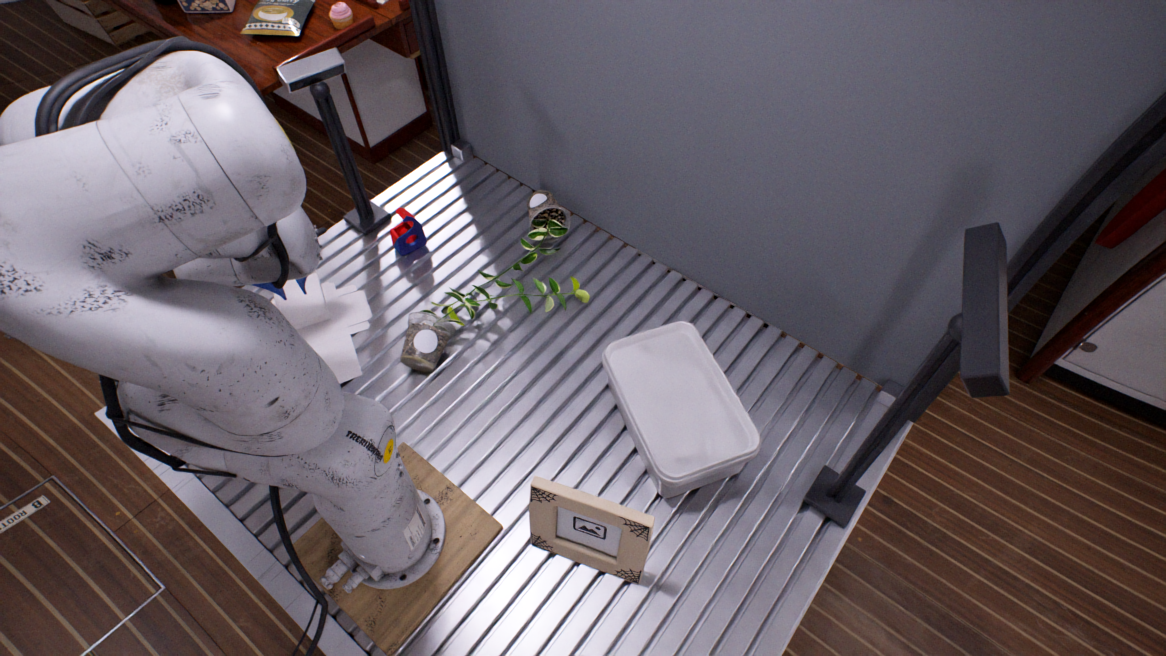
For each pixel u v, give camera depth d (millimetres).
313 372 495
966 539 1768
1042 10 589
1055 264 2343
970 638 1629
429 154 2701
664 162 982
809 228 888
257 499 889
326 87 986
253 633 1630
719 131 881
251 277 716
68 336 358
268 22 1824
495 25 1032
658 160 988
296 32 1827
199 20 1887
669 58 858
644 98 928
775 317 1044
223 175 377
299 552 837
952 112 679
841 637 1624
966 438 1942
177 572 1718
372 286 1109
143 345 375
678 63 854
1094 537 1782
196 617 1654
